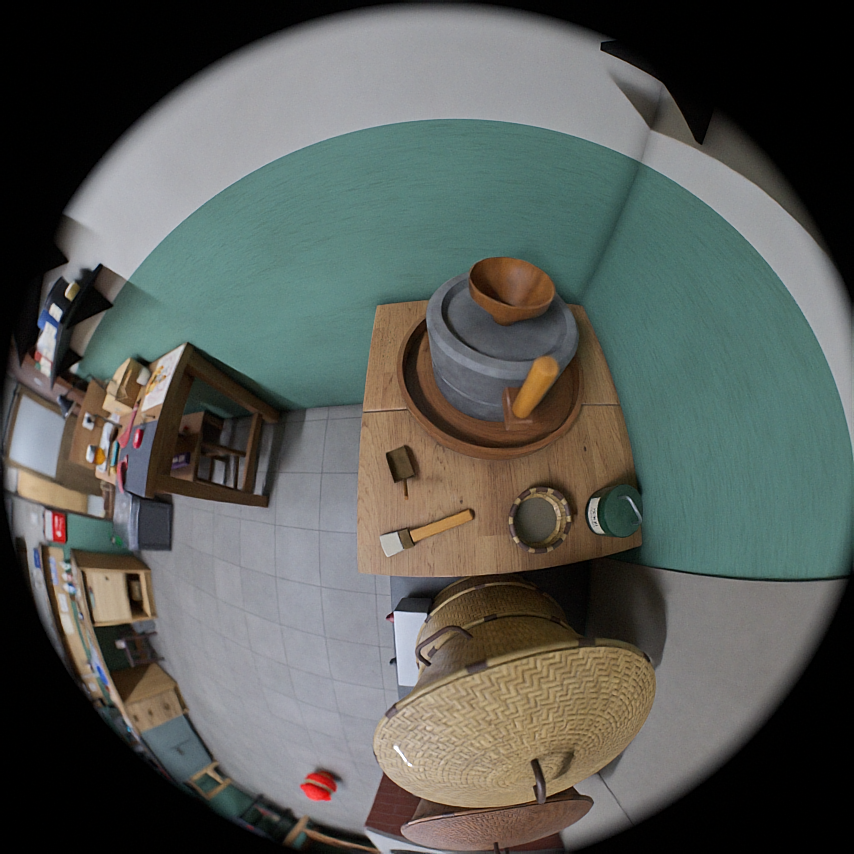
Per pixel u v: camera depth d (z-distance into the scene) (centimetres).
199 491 68.8
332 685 80.8
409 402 46.5
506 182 29.9
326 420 127.7
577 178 25.2
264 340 71.8
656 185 15.9
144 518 85.5
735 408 17.4
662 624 25.1
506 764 9.6
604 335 51.8
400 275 55.0
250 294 51.1
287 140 15.7
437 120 17.6
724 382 19.1
